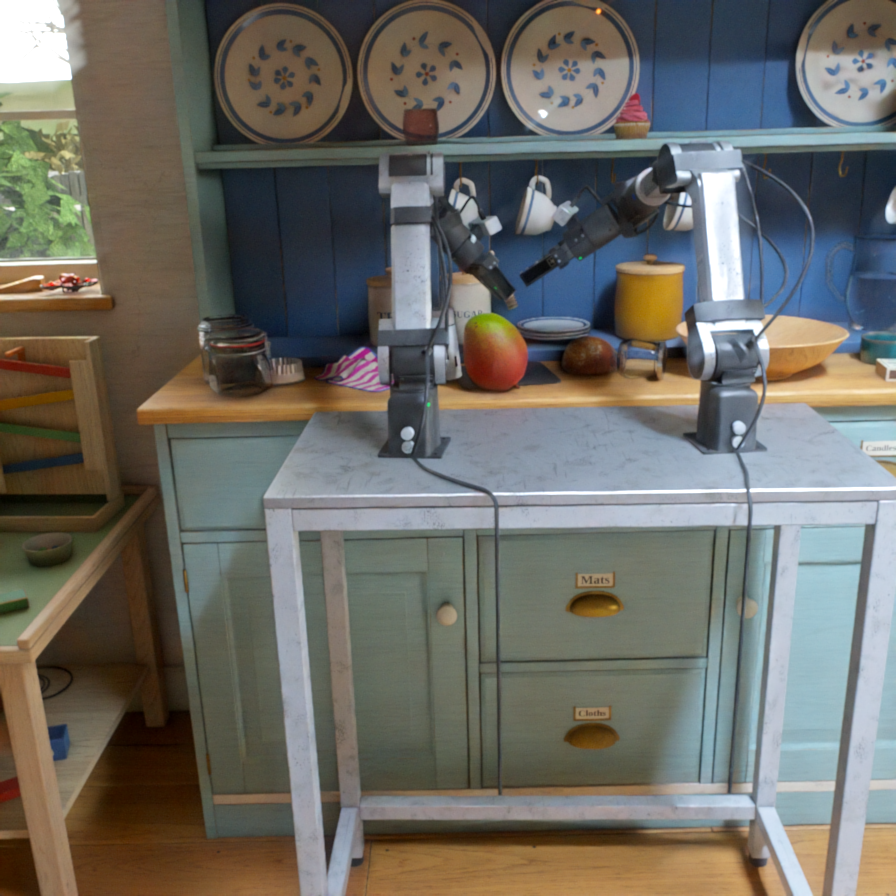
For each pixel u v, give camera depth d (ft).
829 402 5.178
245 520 5.467
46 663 7.489
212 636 5.700
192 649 5.727
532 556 5.535
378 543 5.513
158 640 7.249
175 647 7.444
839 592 5.611
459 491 3.884
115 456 6.596
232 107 6.064
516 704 5.842
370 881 5.767
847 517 3.837
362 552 5.531
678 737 5.913
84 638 7.419
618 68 6.030
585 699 5.830
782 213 6.372
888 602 3.941
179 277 6.547
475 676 5.783
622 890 5.643
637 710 5.854
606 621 5.665
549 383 5.457
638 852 5.937
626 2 5.974
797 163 6.272
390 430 4.278
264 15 5.965
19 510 6.649
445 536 5.518
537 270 5.433
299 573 4.059
